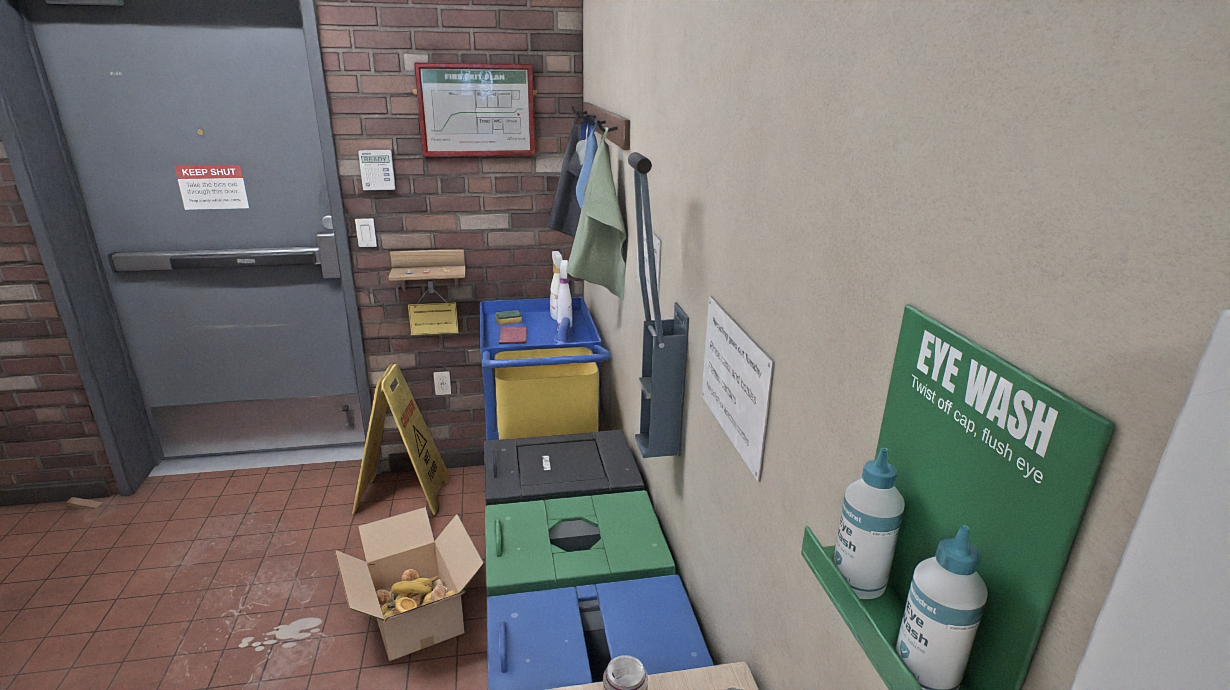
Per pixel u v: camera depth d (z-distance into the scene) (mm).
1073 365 479
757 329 1051
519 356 2308
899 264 676
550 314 2749
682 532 1570
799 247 892
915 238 648
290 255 2900
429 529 2497
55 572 2555
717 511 1302
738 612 1216
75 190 2696
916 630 574
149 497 2991
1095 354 461
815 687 922
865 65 715
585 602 1478
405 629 2185
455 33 2517
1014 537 537
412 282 2858
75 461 2910
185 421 3186
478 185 2749
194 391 3138
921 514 655
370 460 2933
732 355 1156
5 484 2896
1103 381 456
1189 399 252
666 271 1574
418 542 2466
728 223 1150
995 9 532
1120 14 429
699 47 1246
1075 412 473
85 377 2761
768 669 1089
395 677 2143
